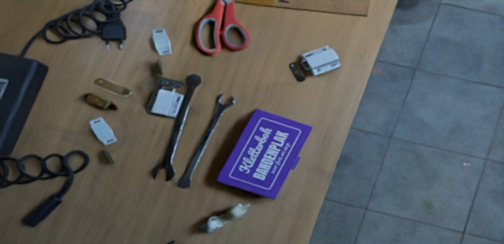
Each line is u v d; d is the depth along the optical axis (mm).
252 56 713
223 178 649
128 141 692
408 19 1643
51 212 668
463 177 1556
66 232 672
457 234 1528
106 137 683
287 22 721
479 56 1622
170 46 715
